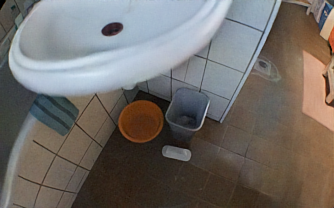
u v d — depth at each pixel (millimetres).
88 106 747
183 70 833
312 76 1237
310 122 1055
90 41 433
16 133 872
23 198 455
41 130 526
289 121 1065
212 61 705
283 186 881
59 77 219
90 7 501
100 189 908
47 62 233
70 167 760
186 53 257
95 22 473
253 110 1108
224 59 666
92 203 871
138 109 1084
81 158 828
